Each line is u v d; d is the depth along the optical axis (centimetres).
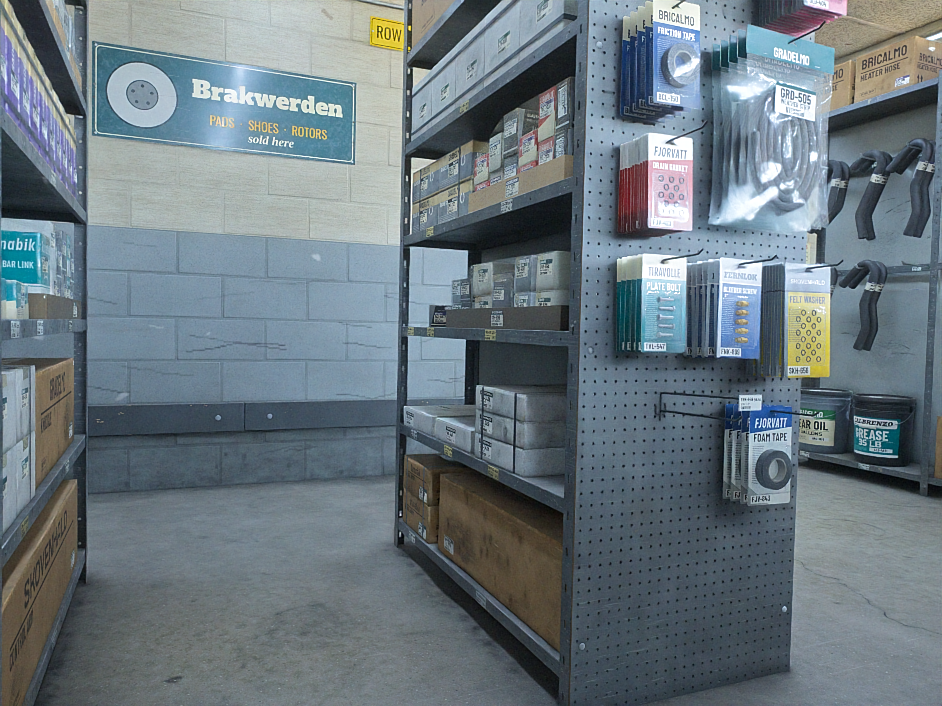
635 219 137.0
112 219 318.7
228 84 334.9
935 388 379.0
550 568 155.6
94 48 312.5
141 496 318.3
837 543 270.3
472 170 200.6
